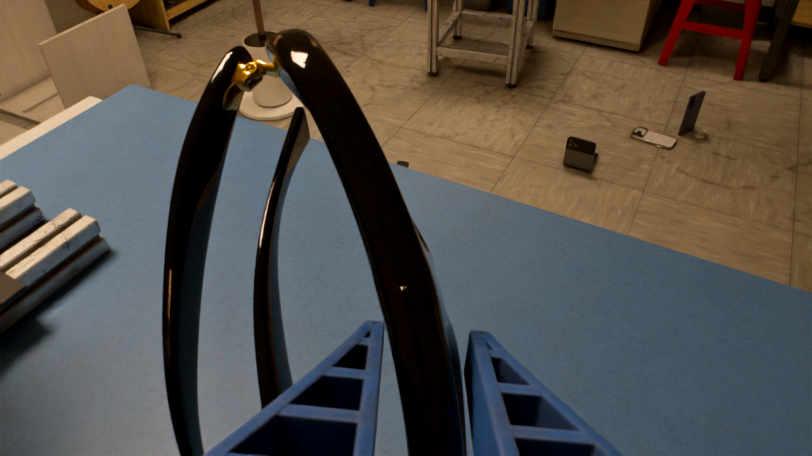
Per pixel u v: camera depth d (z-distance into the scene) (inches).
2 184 24.74
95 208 25.96
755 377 18.86
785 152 85.39
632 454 17.09
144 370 19.63
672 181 80.97
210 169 5.79
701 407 18.14
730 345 19.81
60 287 22.47
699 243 71.91
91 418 18.34
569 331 20.42
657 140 87.58
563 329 20.49
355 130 4.68
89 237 22.88
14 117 97.72
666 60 104.71
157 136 30.10
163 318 5.42
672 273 22.30
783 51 108.90
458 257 23.20
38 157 28.99
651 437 17.46
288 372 5.54
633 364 19.36
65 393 19.03
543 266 22.74
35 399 18.88
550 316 20.93
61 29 114.40
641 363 19.38
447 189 26.35
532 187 80.68
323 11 126.82
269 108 96.14
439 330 4.38
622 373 19.12
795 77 101.61
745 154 85.23
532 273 22.48
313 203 25.85
